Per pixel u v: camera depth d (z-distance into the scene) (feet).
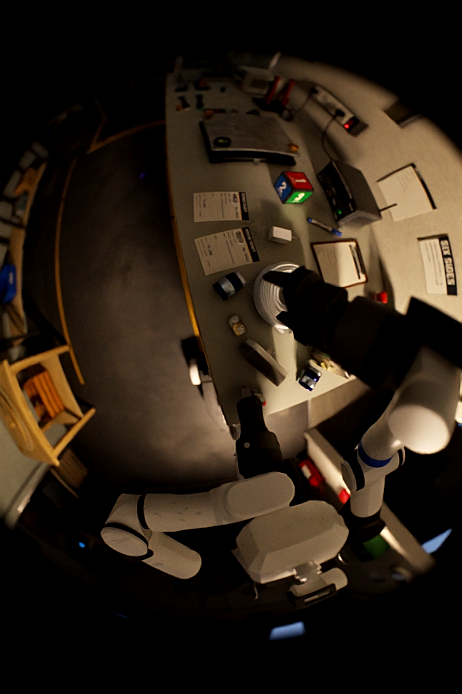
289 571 0.407
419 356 0.284
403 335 0.314
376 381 0.391
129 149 2.209
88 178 2.169
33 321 2.849
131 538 0.299
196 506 0.551
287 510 0.917
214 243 1.220
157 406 4.361
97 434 4.138
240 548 0.632
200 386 4.475
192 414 4.606
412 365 0.304
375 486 0.631
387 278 1.559
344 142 0.842
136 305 3.725
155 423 4.455
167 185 3.079
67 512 3.821
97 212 2.772
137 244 3.376
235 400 1.546
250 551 0.573
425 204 0.543
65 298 3.135
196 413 4.622
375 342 0.377
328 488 4.058
